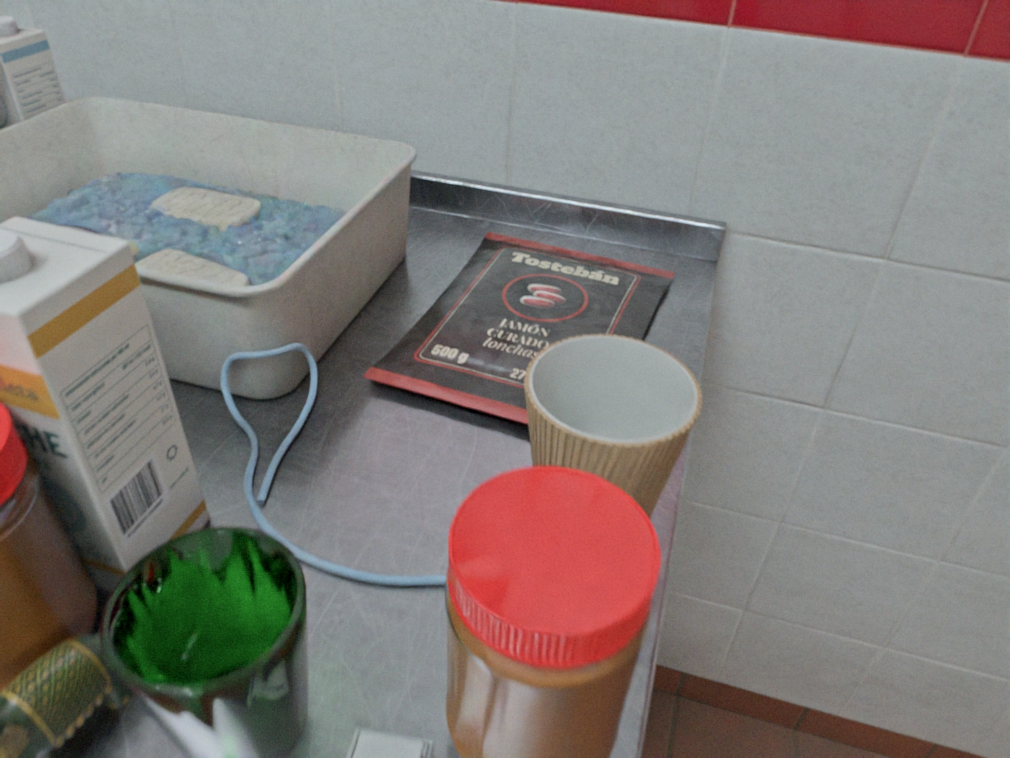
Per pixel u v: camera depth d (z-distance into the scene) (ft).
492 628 0.905
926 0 2.039
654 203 2.613
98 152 2.683
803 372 2.827
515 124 2.593
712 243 2.553
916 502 3.021
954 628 3.361
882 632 3.509
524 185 2.717
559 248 2.550
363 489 1.697
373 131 2.766
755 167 2.439
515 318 2.143
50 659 1.152
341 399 1.938
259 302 1.708
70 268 1.124
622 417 1.659
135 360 1.275
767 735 4.123
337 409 1.907
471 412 1.919
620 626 0.897
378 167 2.435
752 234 2.575
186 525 1.527
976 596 3.214
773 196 2.477
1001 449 2.771
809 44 2.185
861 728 3.973
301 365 1.952
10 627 1.154
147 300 1.789
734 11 2.196
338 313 2.094
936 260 2.439
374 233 2.190
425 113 2.665
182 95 2.916
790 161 2.395
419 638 1.408
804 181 2.419
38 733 1.114
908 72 2.151
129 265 1.211
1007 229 2.319
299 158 2.502
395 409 1.916
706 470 3.246
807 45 2.188
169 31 2.770
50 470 1.249
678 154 2.488
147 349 1.298
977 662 3.443
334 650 1.381
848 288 2.583
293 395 1.943
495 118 2.600
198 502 1.550
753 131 2.375
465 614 0.948
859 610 3.469
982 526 2.993
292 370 1.910
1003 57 2.062
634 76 2.384
